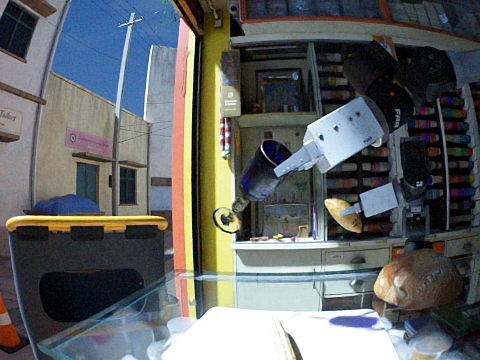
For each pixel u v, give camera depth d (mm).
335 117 297
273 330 311
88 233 703
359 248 1560
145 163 9868
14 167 4111
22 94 4085
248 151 1996
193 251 1701
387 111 300
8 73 3689
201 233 1747
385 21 1412
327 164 310
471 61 236
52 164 5264
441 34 1350
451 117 1612
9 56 3612
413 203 668
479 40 1253
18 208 4180
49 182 5156
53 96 5161
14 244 564
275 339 291
